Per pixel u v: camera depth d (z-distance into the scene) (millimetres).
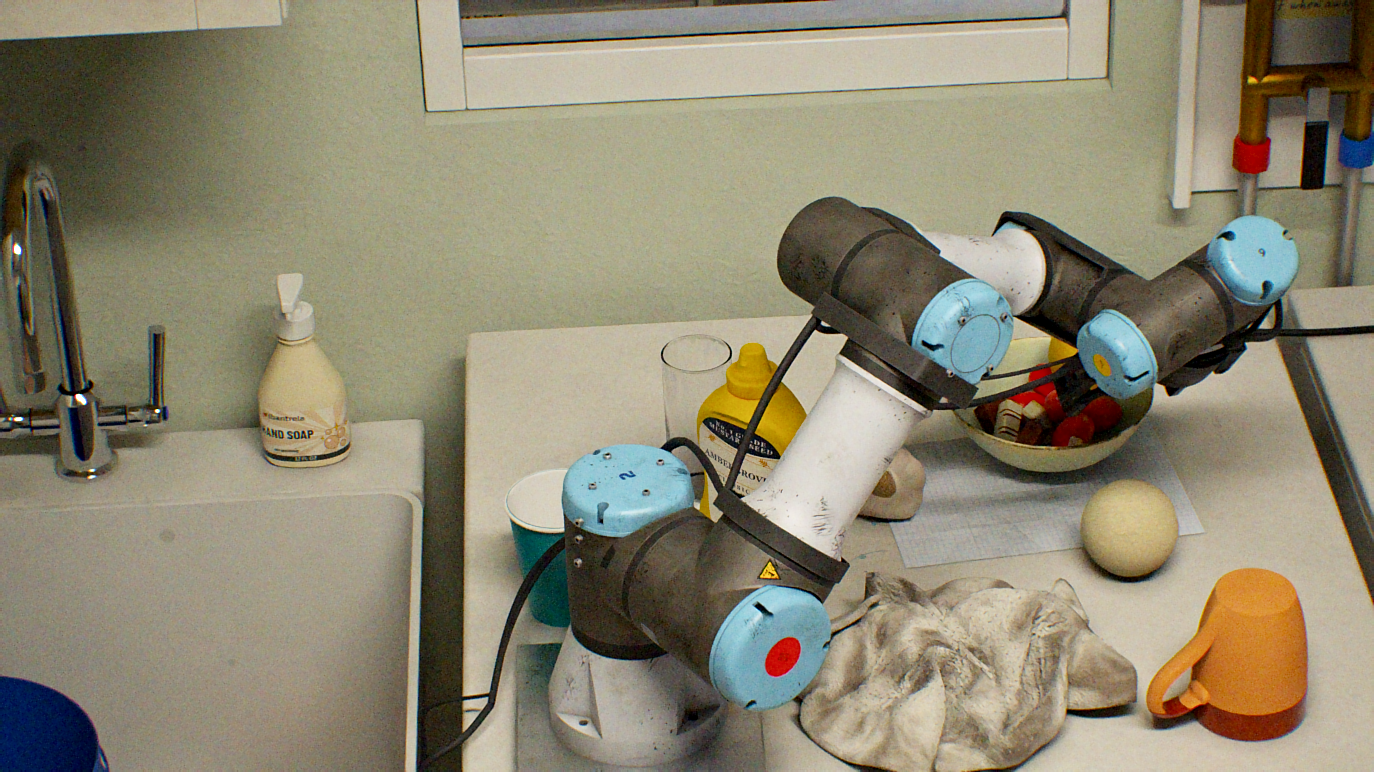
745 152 2906
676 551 2298
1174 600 2581
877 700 2451
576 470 2362
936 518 2680
